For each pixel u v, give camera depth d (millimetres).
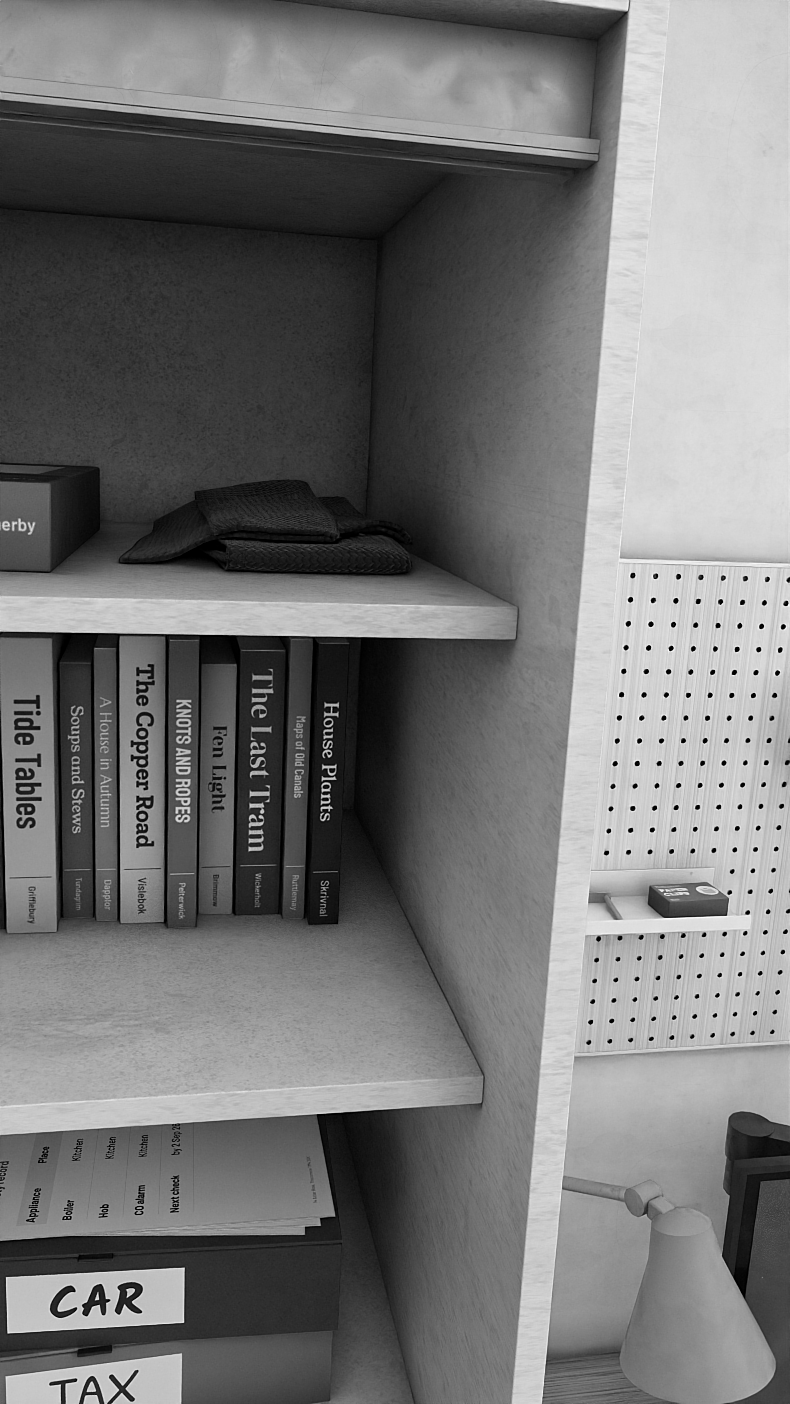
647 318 1129
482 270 689
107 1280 788
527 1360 614
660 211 1108
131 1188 847
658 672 1194
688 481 1175
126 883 850
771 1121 1375
